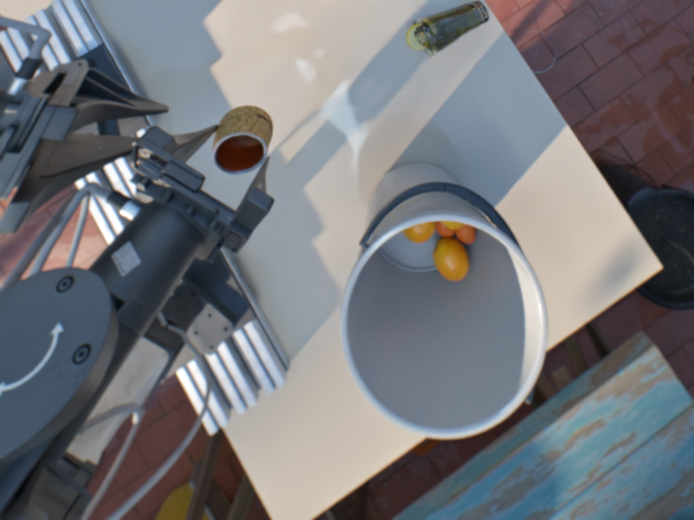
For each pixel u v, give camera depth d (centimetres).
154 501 130.1
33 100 19.9
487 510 64.3
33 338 13.5
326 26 69.3
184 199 23.2
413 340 51.0
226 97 67.8
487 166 67.0
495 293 52.2
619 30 148.9
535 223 66.1
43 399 12.6
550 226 66.0
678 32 149.0
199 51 68.6
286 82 68.2
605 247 65.8
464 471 67.1
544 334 41.7
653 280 111.4
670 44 148.5
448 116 67.8
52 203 140.0
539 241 65.8
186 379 59.3
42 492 26.4
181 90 67.9
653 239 112.6
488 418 40.9
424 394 44.2
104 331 14.4
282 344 63.6
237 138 38.2
